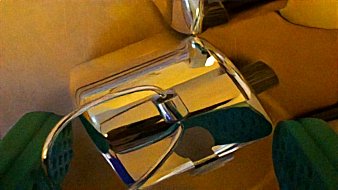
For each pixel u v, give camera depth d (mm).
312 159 67
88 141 131
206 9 92
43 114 88
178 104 82
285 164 79
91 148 131
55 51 128
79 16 130
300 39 143
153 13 134
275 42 141
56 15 128
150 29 133
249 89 89
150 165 84
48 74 128
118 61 105
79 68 115
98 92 91
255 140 90
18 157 69
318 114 137
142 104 87
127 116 86
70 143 91
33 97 127
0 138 126
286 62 142
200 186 137
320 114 137
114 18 131
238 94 88
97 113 87
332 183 59
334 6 106
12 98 126
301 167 70
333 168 64
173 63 94
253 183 141
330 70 145
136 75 93
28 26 127
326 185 59
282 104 142
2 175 62
